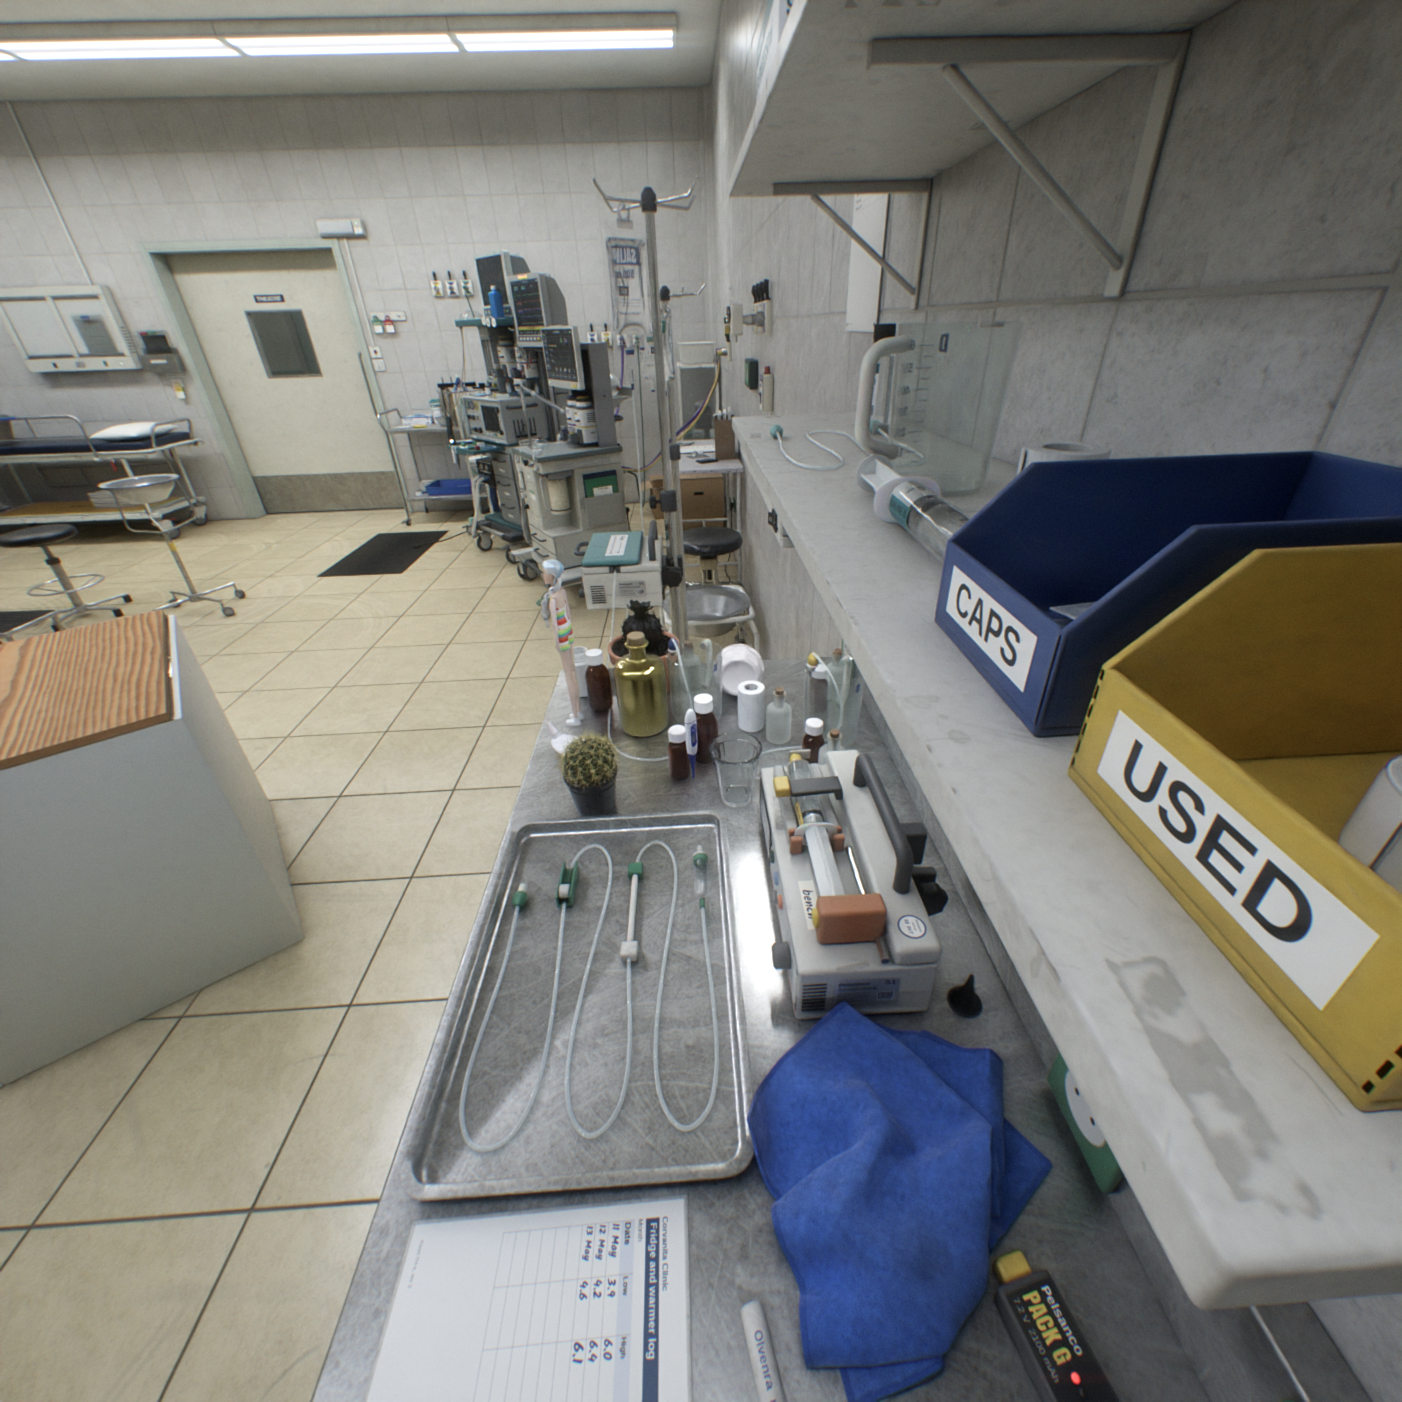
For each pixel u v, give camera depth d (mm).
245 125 4457
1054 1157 494
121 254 4793
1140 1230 436
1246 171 351
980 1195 445
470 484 5656
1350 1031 115
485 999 621
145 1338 1057
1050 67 433
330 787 2332
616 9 3355
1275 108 333
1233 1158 109
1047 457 411
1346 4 295
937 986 623
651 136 4604
